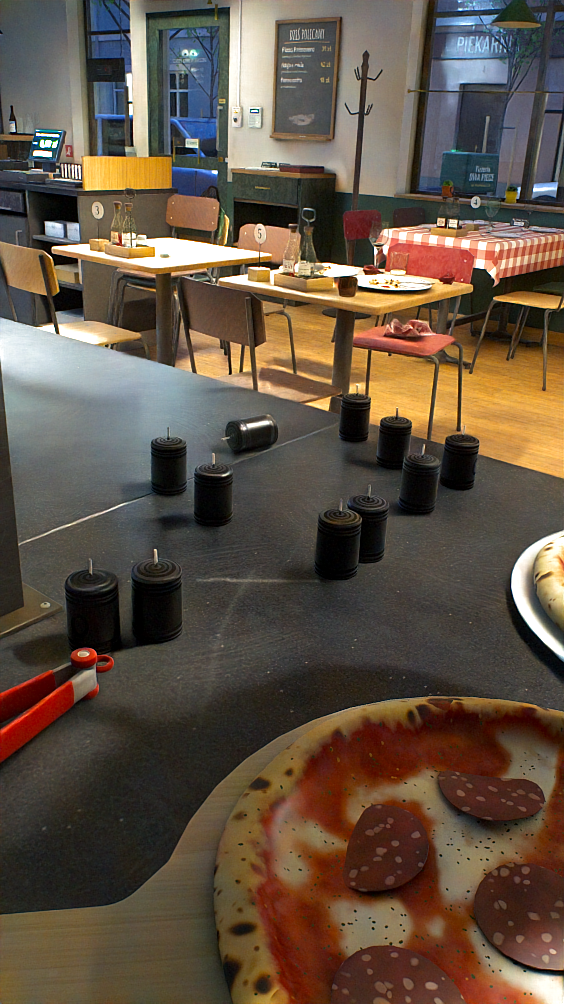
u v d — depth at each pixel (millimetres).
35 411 1018
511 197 5655
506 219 5617
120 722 494
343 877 378
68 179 4617
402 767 444
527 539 747
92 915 362
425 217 5995
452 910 366
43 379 1146
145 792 443
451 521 775
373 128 6056
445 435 3820
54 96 8169
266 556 696
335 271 3264
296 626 599
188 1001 328
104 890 385
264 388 2824
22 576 648
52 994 329
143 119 7494
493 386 4624
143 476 843
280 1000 308
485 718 469
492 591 658
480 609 631
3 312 5181
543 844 402
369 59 5920
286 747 467
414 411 4136
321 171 6291
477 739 464
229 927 339
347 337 3136
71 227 4680
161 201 4875
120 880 391
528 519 787
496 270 4466
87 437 941
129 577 653
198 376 1193
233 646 572
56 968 339
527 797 425
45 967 339
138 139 7605
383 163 6086
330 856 388
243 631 590
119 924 359
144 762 464
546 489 857
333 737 440
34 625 585
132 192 4695
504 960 344
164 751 473
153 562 572
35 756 465
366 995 321
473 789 430
